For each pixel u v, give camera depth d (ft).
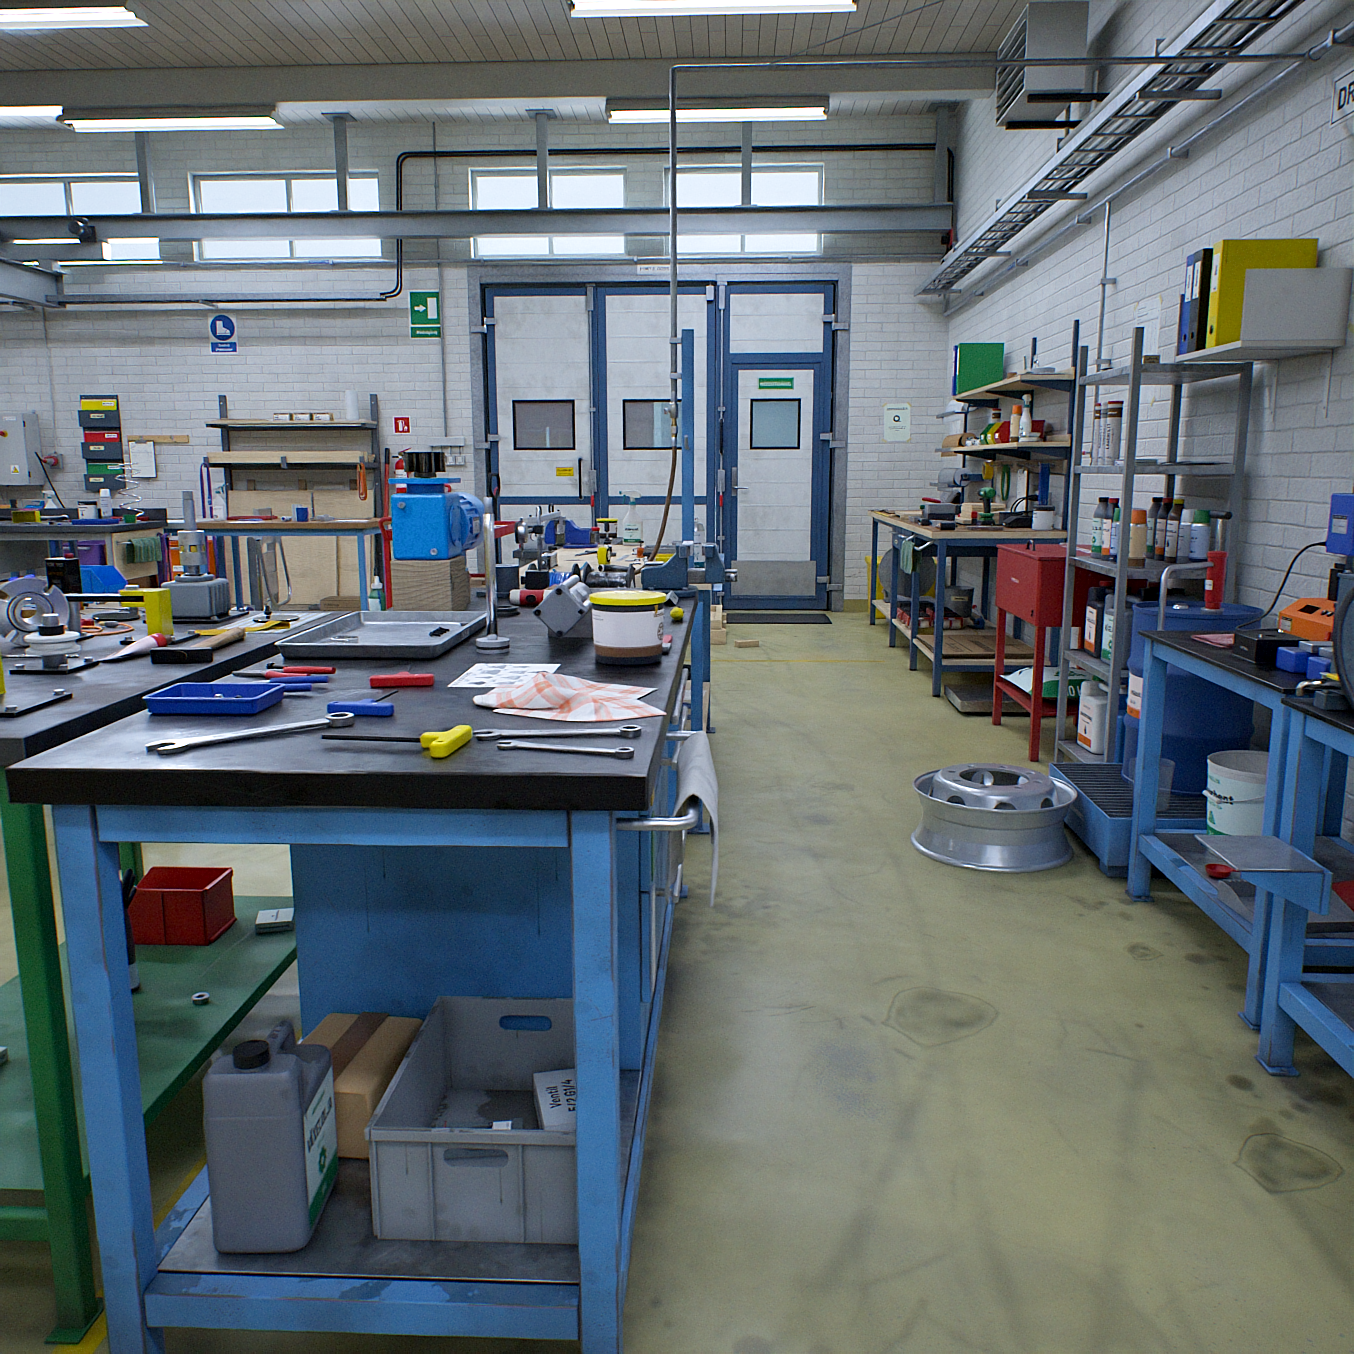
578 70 25.766
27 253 30.717
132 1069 4.749
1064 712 15.409
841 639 27.152
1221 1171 6.671
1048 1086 7.588
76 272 31.583
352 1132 5.730
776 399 31.336
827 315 30.785
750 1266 5.889
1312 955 8.240
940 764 15.772
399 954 6.543
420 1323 4.797
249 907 8.987
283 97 26.162
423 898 6.474
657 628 6.532
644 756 4.469
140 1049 6.798
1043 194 18.867
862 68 11.463
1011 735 17.454
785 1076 7.722
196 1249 5.106
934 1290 5.715
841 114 29.807
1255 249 11.378
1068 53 17.463
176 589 8.356
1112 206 17.593
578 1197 4.639
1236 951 9.686
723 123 30.112
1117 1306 5.603
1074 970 9.330
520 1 22.512
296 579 31.762
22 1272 5.860
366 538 31.838
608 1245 4.670
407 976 6.566
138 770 4.306
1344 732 6.861
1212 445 13.889
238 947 8.239
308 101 26.161
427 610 8.631
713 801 4.913
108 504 24.333
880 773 15.319
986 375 24.140
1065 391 19.486
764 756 16.232
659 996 7.533
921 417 31.241
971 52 25.328
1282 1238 6.092
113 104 26.365
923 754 16.320
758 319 30.991
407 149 30.595
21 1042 6.884
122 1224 4.758
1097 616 14.471
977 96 25.914
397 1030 6.286
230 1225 5.026
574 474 31.976
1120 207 17.230
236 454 30.964
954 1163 6.754
